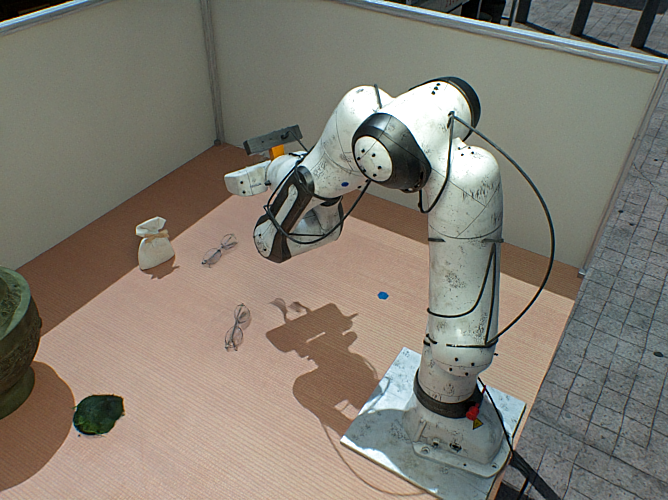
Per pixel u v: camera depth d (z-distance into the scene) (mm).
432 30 1450
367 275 1557
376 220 1748
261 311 1444
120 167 1722
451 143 784
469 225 812
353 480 1108
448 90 824
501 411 1226
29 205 1501
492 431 1106
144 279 1521
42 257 1576
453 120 787
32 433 1167
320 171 959
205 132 1999
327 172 953
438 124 788
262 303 1465
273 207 1058
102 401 1191
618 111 1325
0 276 1131
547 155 1471
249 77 1853
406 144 759
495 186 796
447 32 1433
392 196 1812
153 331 1383
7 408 1190
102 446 1149
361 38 1566
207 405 1228
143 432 1175
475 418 1063
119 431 1175
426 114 782
